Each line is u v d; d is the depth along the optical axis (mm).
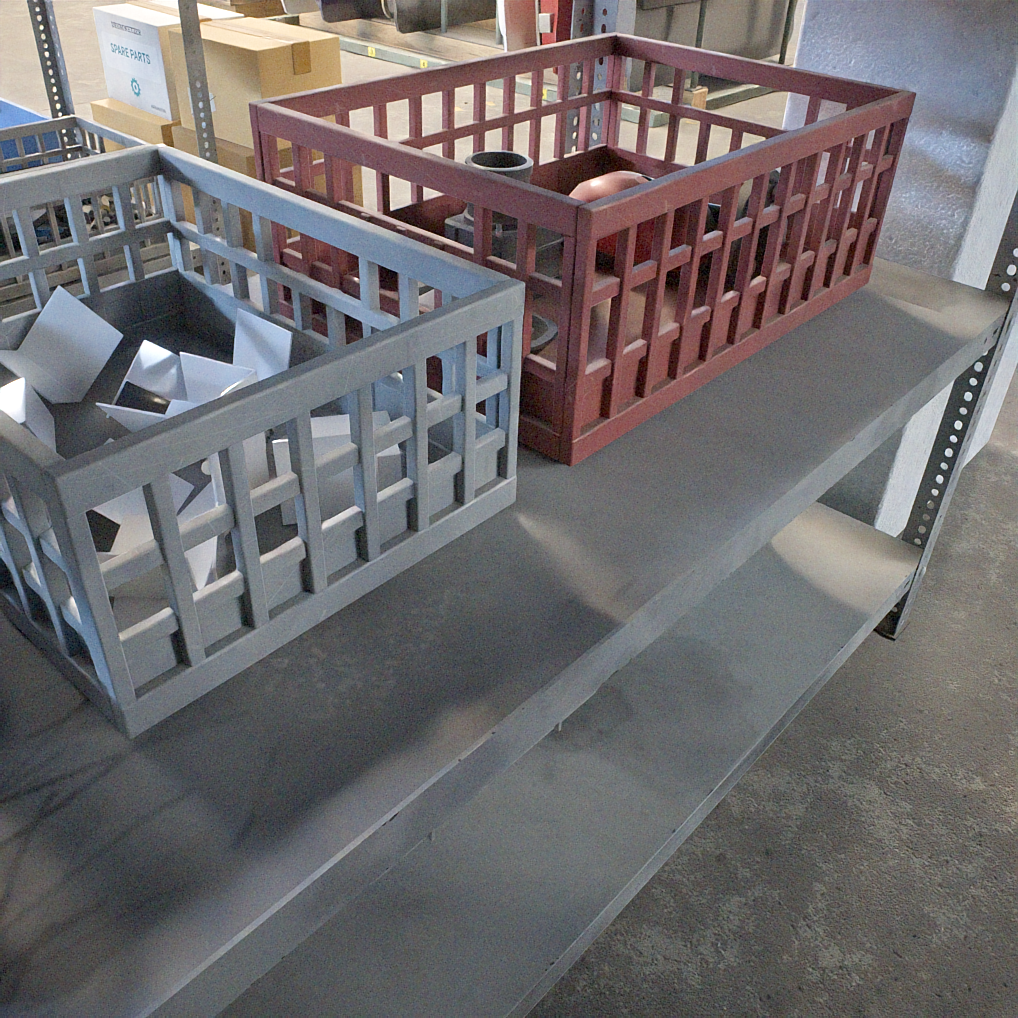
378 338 524
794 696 1021
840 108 1122
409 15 3930
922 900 966
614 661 609
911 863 1000
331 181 772
